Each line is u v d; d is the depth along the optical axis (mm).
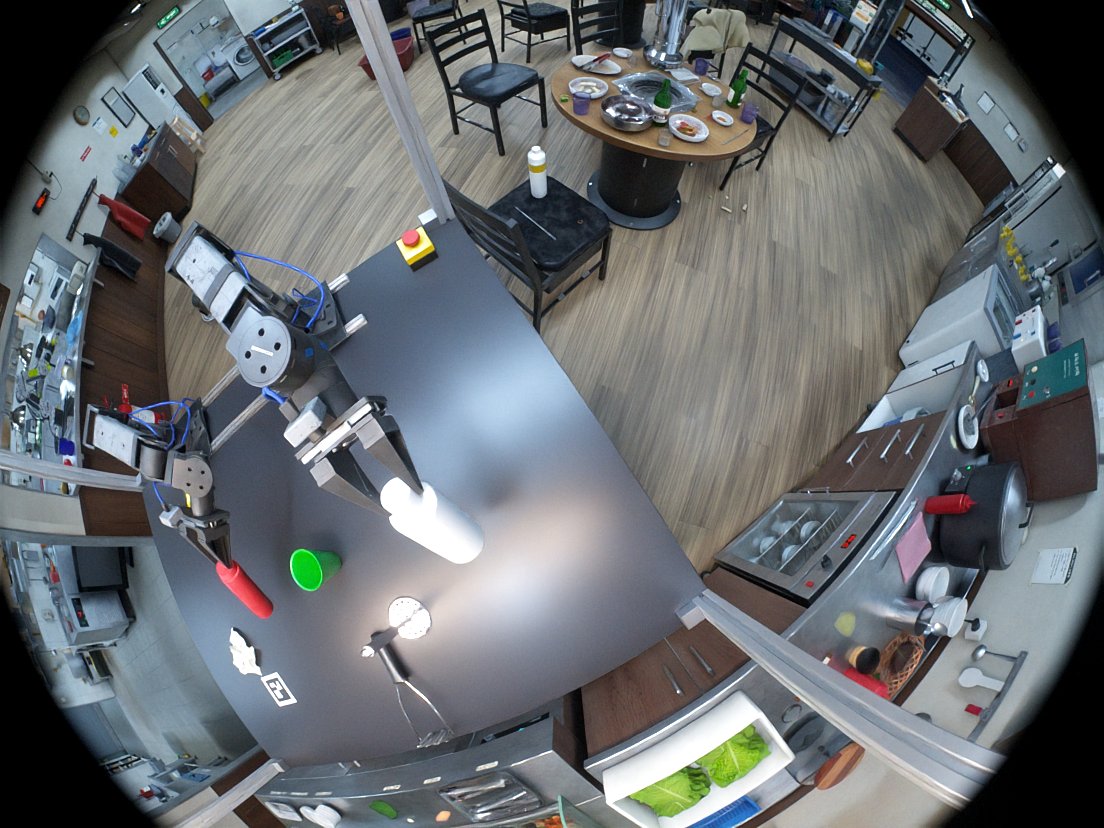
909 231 1891
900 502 719
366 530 694
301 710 585
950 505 587
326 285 787
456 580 672
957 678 342
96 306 1053
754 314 1730
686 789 500
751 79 2257
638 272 1786
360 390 756
